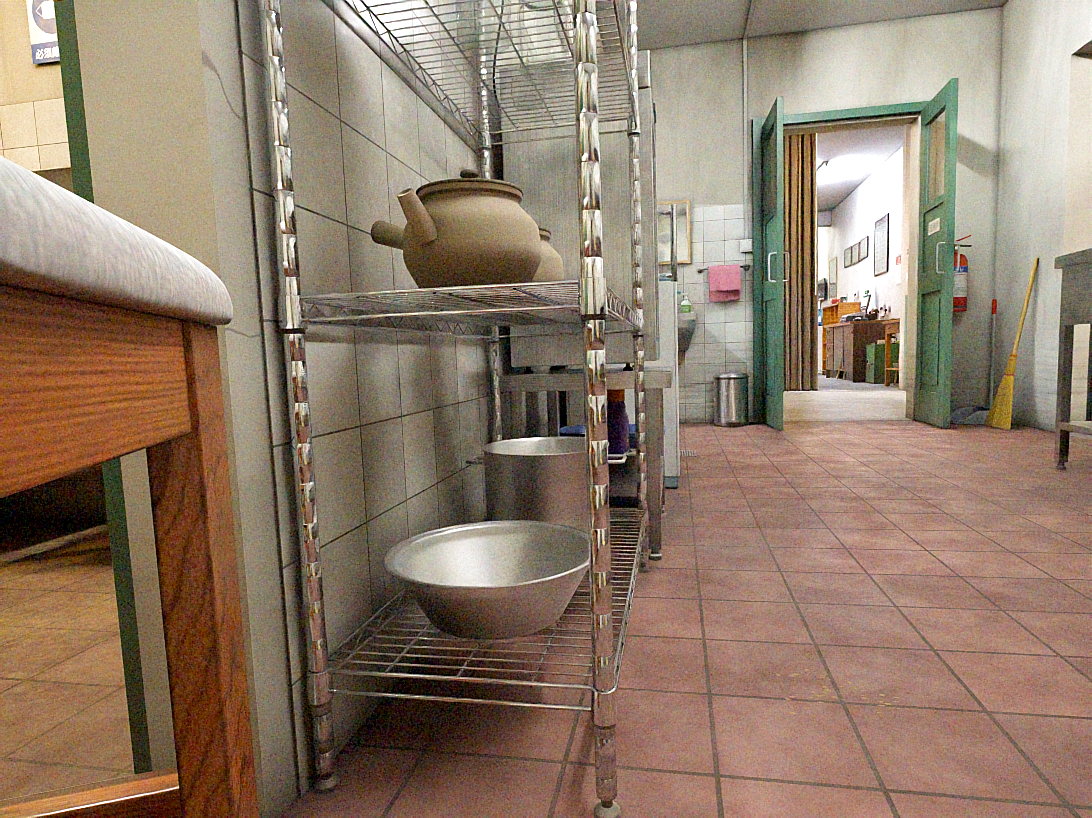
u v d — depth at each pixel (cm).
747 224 465.9
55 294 25.7
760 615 131.4
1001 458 296.4
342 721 91.0
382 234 94.0
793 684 104.0
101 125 69.7
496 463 125.7
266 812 75.0
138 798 45.7
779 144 404.0
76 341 26.8
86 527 226.1
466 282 81.0
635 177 150.4
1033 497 221.3
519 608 84.2
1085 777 79.6
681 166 471.6
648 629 126.6
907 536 181.7
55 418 24.8
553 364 171.8
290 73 81.2
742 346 476.0
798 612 132.2
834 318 1130.0
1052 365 374.5
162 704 76.1
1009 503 214.4
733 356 477.9
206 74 67.3
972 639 117.5
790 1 408.4
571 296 88.2
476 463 133.4
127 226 31.4
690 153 469.6
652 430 164.8
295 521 80.7
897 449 332.0
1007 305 424.0
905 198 733.2
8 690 111.2
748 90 457.9
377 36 102.6
